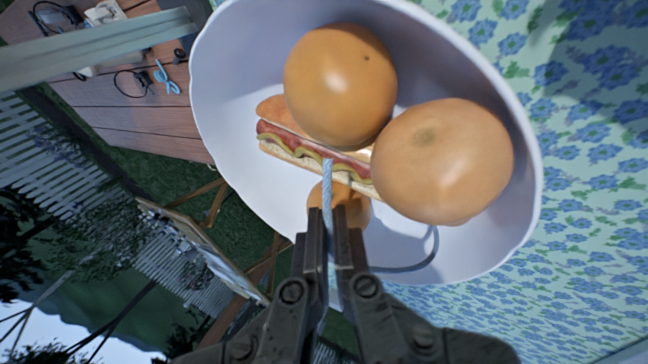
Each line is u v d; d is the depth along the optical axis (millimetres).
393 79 125
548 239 213
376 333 68
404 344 65
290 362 64
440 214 103
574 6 116
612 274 207
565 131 152
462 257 185
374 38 121
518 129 99
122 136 1036
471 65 111
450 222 109
